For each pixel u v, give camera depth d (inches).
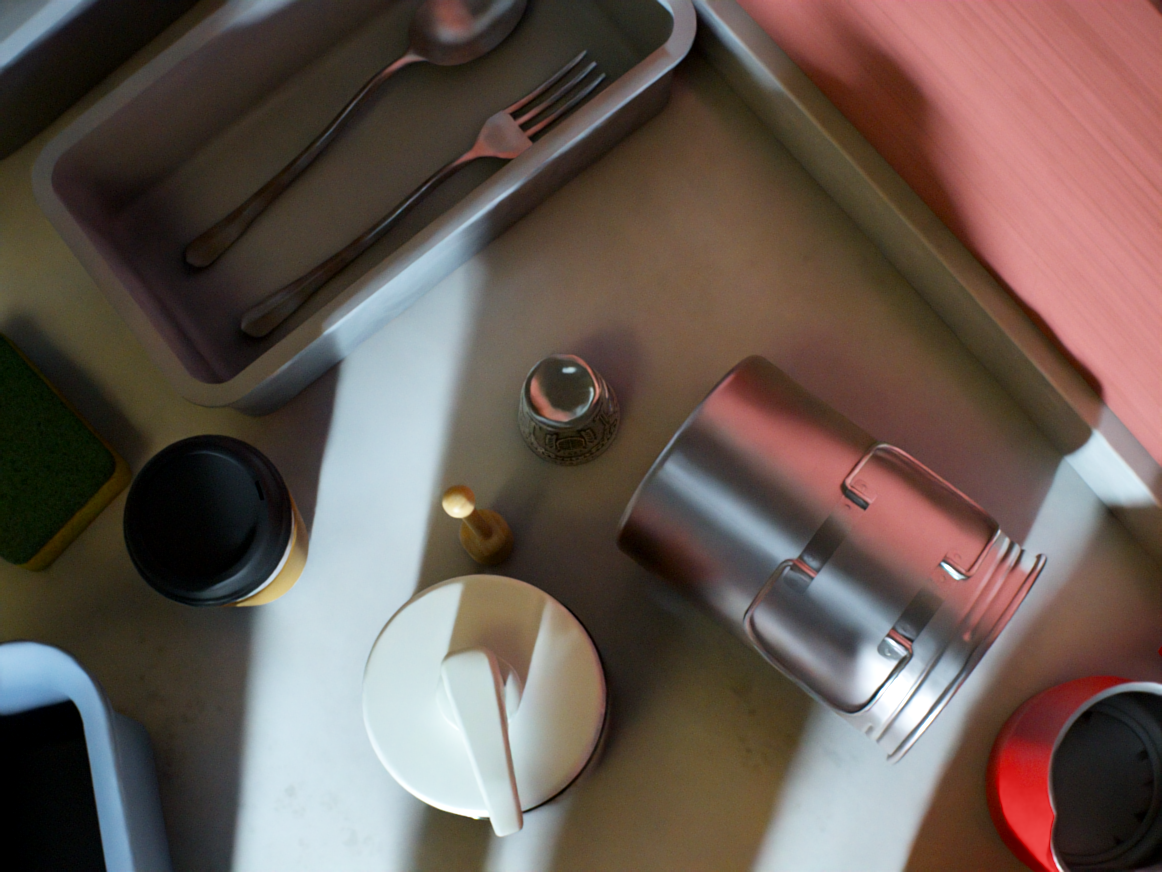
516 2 32.81
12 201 33.19
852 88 28.64
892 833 29.94
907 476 27.99
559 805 30.40
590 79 32.75
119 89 30.07
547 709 27.00
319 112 32.98
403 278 30.35
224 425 32.07
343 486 31.71
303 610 31.34
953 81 24.97
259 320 32.07
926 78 25.74
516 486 31.51
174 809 30.80
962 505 28.23
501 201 30.45
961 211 28.33
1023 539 30.75
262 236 32.58
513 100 32.77
